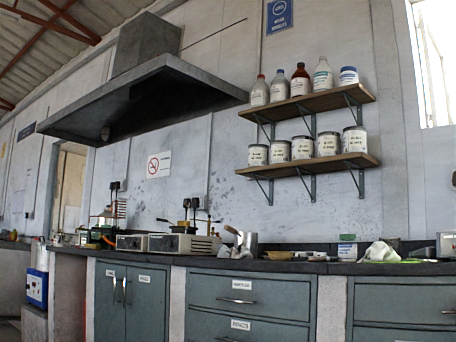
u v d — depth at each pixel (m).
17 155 5.137
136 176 2.972
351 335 1.121
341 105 1.934
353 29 2.003
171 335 1.592
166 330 1.615
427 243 1.570
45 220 4.091
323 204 1.948
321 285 1.215
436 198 1.609
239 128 2.383
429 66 1.857
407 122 1.746
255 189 2.227
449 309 0.959
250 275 1.391
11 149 5.373
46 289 2.572
